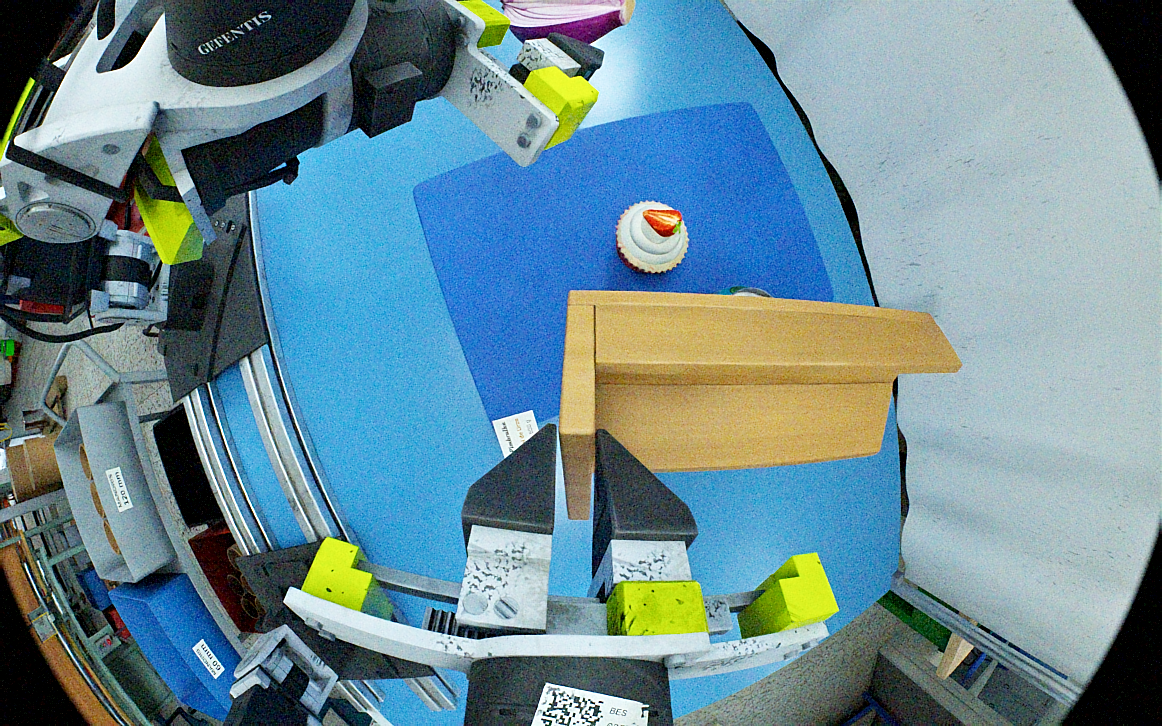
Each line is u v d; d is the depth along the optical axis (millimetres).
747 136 367
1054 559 108
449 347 350
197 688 343
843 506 392
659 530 98
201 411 286
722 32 368
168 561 382
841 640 1245
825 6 237
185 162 54
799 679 1231
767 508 381
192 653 301
